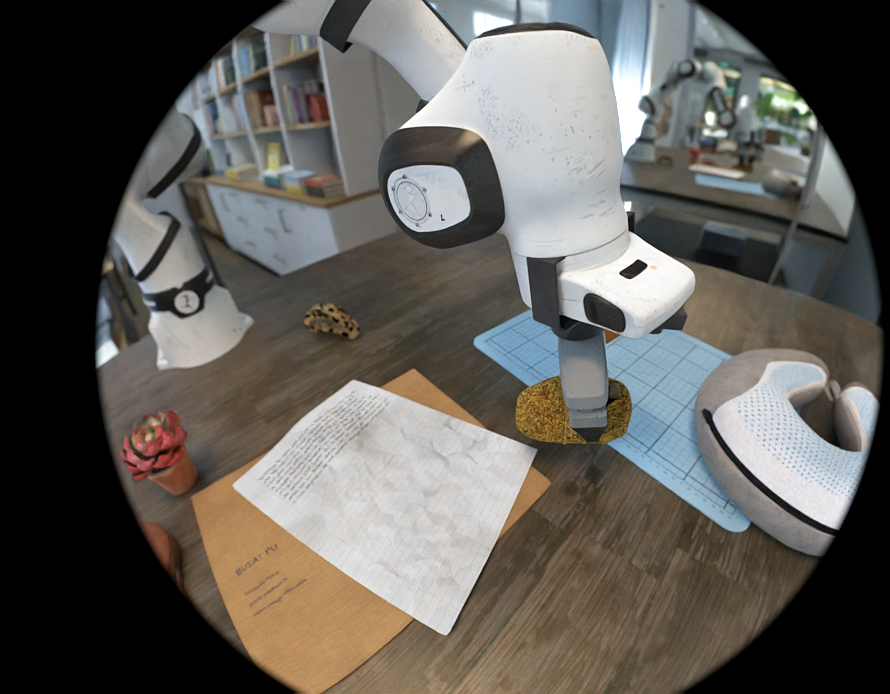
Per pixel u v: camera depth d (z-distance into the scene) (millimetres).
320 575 293
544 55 159
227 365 546
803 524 258
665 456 394
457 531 329
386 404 468
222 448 411
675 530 325
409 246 950
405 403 469
